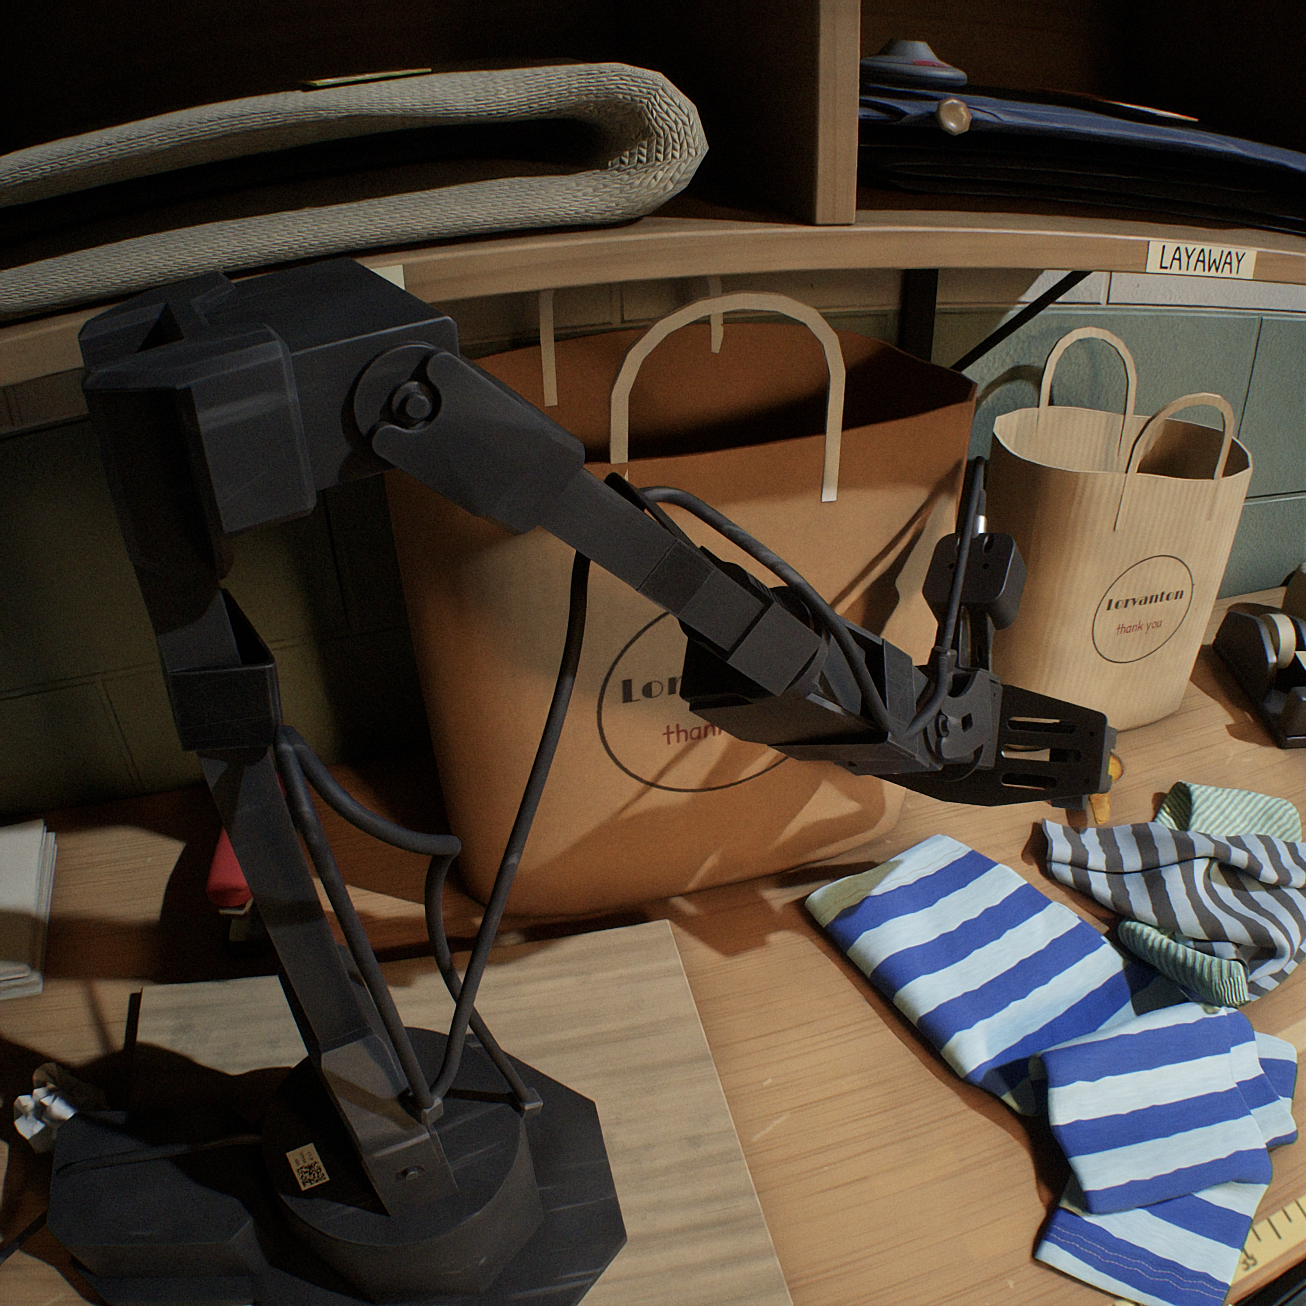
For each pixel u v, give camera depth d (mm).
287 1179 409
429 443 224
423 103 304
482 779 590
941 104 337
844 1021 591
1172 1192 447
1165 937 608
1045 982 590
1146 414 814
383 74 342
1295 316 793
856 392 669
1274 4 453
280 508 216
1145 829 684
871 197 415
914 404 623
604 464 482
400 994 597
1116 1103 499
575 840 621
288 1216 410
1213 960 537
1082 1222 455
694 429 677
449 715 571
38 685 692
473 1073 462
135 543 226
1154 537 681
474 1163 421
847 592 566
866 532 546
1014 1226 466
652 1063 556
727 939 649
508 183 343
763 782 632
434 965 616
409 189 340
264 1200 444
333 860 263
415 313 221
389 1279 404
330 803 256
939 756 438
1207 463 739
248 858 295
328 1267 436
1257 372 819
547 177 348
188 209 361
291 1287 427
